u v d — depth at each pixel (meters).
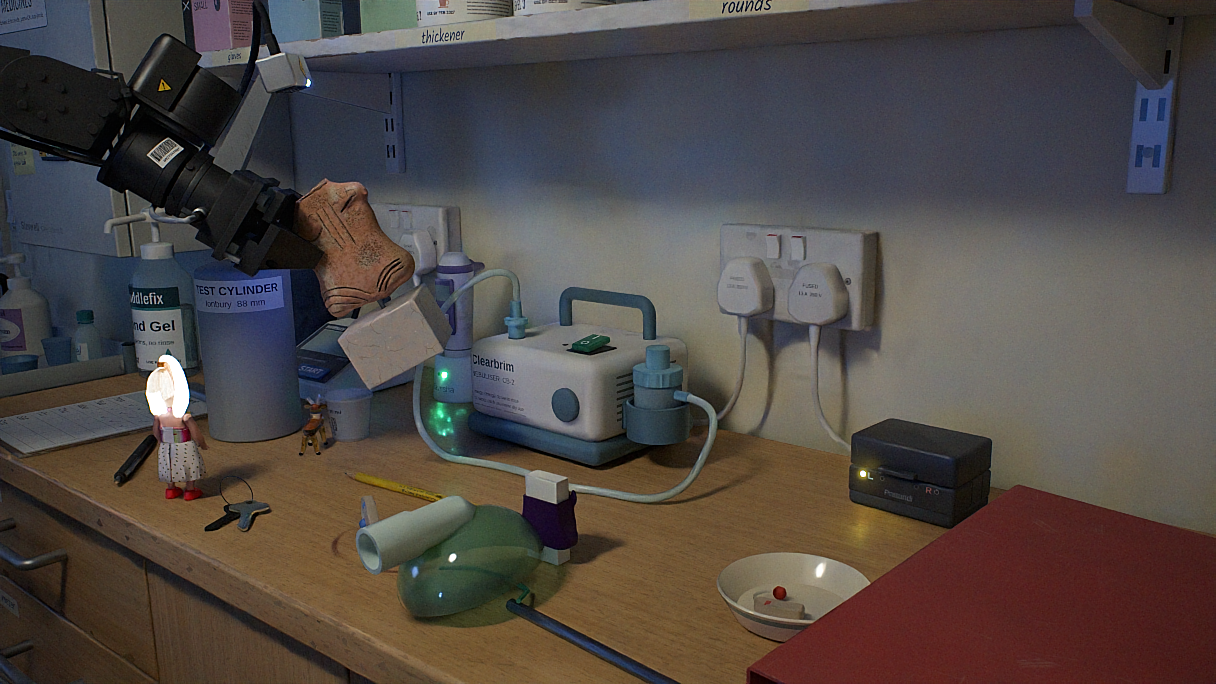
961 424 0.853
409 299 0.813
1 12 1.348
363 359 0.818
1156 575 0.551
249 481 0.857
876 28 0.744
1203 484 0.741
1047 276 0.787
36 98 0.722
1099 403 0.778
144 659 0.846
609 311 1.086
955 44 0.802
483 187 1.179
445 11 0.892
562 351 0.896
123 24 1.217
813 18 0.669
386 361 0.819
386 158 1.267
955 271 0.834
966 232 0.822
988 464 0.762
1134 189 0.726
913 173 0.842
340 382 1.093
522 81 1.111
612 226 1.063
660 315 1.042
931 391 0.865
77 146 0.740
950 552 0.574
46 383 1.566
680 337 1.030
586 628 0.597
